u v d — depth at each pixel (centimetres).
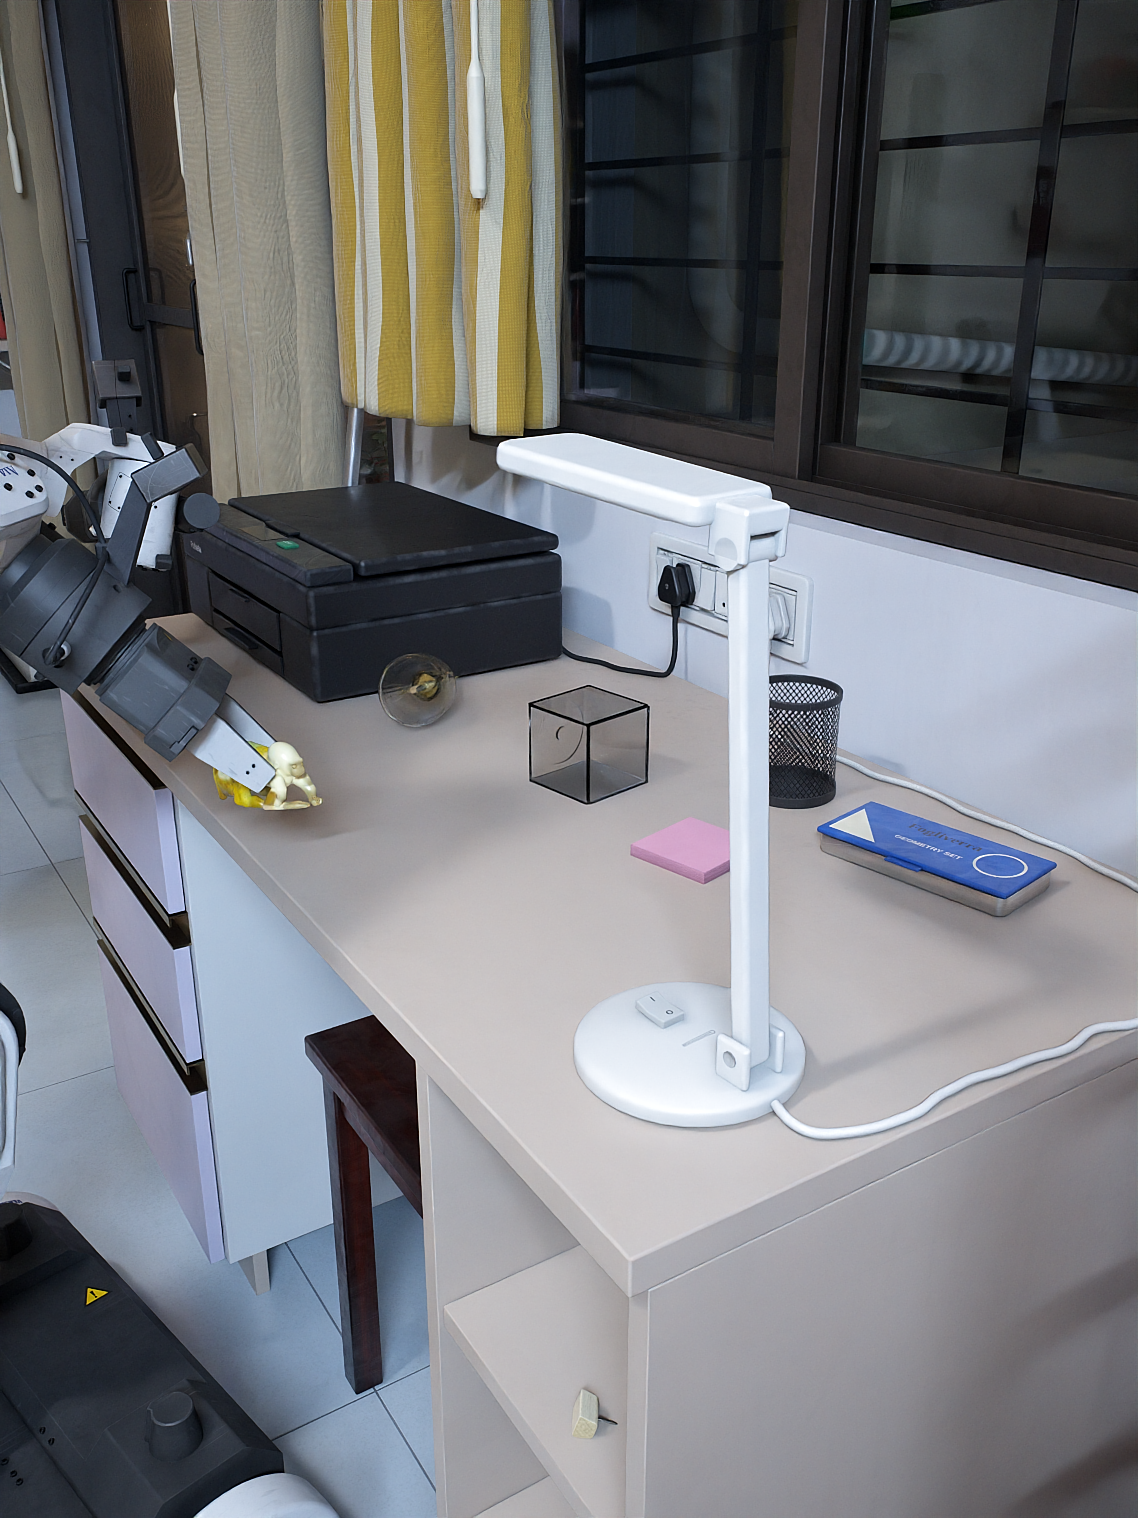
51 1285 141.9
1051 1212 86.8
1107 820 108.2
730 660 69.5
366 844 111.1
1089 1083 84.4
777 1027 77.3
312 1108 160.9
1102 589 108.6
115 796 155.9
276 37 176.2
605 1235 68.2
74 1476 121.8
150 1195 183.6
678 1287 69.0
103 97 334.3
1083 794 109.7
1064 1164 85.8
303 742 133.2
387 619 144.0
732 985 75.5
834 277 133.8
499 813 116.9
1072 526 115.2
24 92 300.3
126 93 331.9
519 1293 96.6
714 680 149.2
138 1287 167.8
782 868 106.7
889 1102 78.2
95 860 174.5
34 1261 142.3
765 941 74.8
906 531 126.7
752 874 72.8
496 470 181.7
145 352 355.7
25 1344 134.6
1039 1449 95.9
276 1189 161.8
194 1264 171.4
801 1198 72.3
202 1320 162.7
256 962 150.6
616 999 85.1
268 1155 159.6
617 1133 75.6
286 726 137.5
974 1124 79.0
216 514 131.3
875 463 133.2
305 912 100.2
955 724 120.0
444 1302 95.6
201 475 91.2
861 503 131.0
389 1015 88.8
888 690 126.3
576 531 167.5
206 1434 121.9
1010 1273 86.4
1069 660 108.3
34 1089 206.3
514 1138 75.4
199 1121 154.3
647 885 104.0
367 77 150.1
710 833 110.5
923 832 107.7
